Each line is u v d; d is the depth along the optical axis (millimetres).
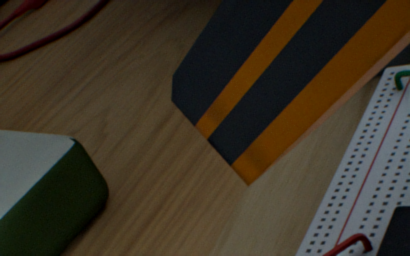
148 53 349
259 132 81
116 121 313
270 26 72
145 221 251
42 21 446
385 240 164
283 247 197
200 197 248
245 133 83
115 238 251
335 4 66
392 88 212
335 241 177
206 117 85
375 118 205
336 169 212
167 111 300
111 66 356
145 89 323
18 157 253
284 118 78
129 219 256
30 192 241
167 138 285
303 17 69
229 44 77
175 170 266
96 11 416
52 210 247
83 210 256
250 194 220
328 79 71
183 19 361
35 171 244
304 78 73
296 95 75
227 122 84
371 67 68
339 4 66
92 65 366
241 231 209
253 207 215
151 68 336
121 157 289
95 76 355
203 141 273
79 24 411
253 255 200
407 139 193
